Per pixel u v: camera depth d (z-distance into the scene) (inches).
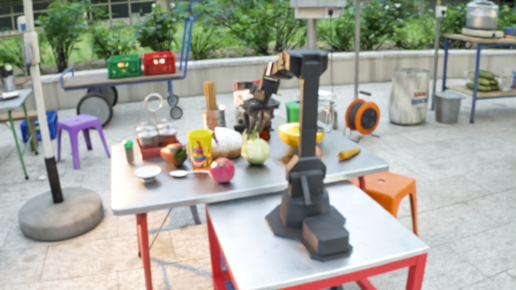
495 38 140.48
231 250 39.70
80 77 156.67
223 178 49.72
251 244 40.66
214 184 50.57
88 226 78.90
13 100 102.61
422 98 139.25
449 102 139.71
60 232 74.96
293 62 38.29
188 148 59.17
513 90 150.53
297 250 39.46
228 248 40.04
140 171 52.71
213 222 45.06
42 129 76.29
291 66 38.40
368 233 41.86
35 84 73.43
